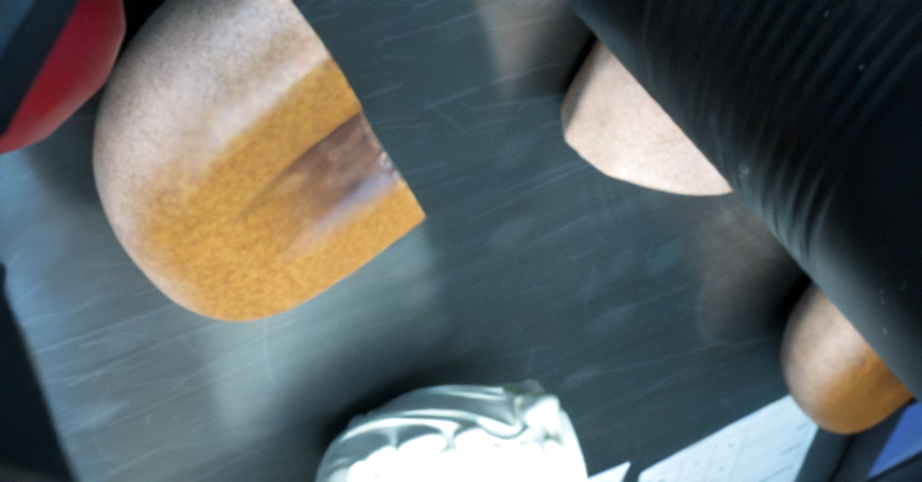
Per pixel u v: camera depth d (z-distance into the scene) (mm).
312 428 500
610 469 648
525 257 493
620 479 659
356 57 385
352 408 504
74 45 234
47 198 364
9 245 368
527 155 453
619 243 518
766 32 272
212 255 333
